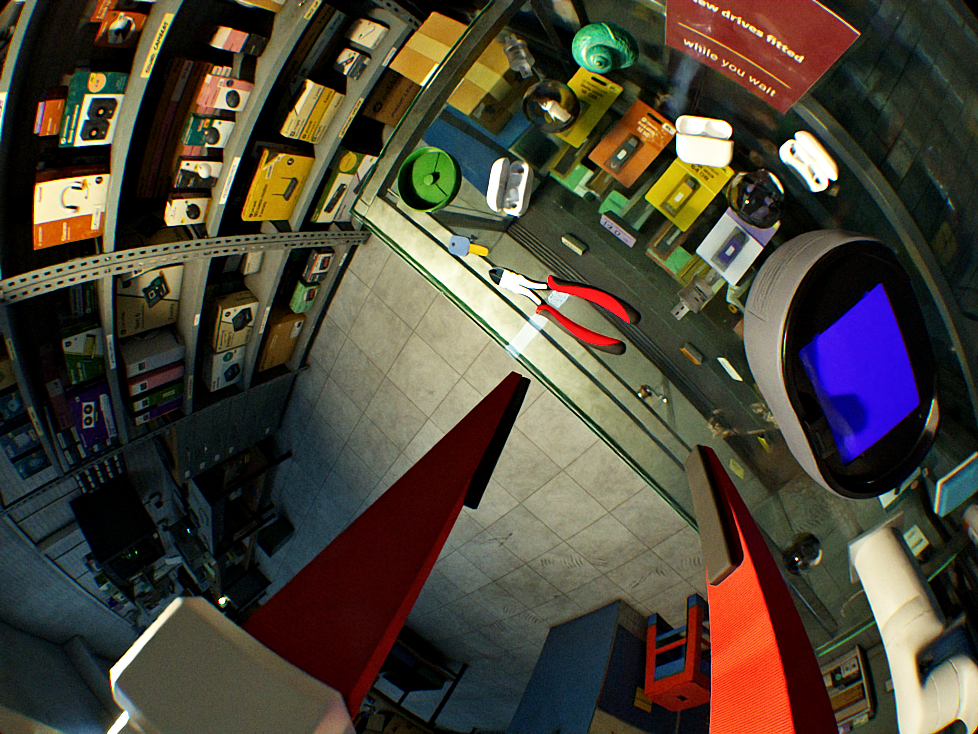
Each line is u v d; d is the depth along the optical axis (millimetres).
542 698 1349
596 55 267
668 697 1103
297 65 827
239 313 1281
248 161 909
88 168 408
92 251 597
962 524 191
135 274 762
